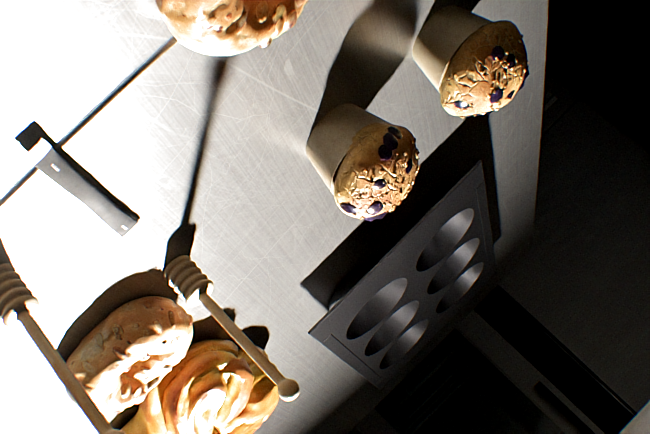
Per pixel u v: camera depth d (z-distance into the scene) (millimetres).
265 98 442
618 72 2924
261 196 512
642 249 2275
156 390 561
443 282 842
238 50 352
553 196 2387
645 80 2808
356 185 475
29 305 367
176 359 519
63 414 518
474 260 855
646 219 2303
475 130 697
